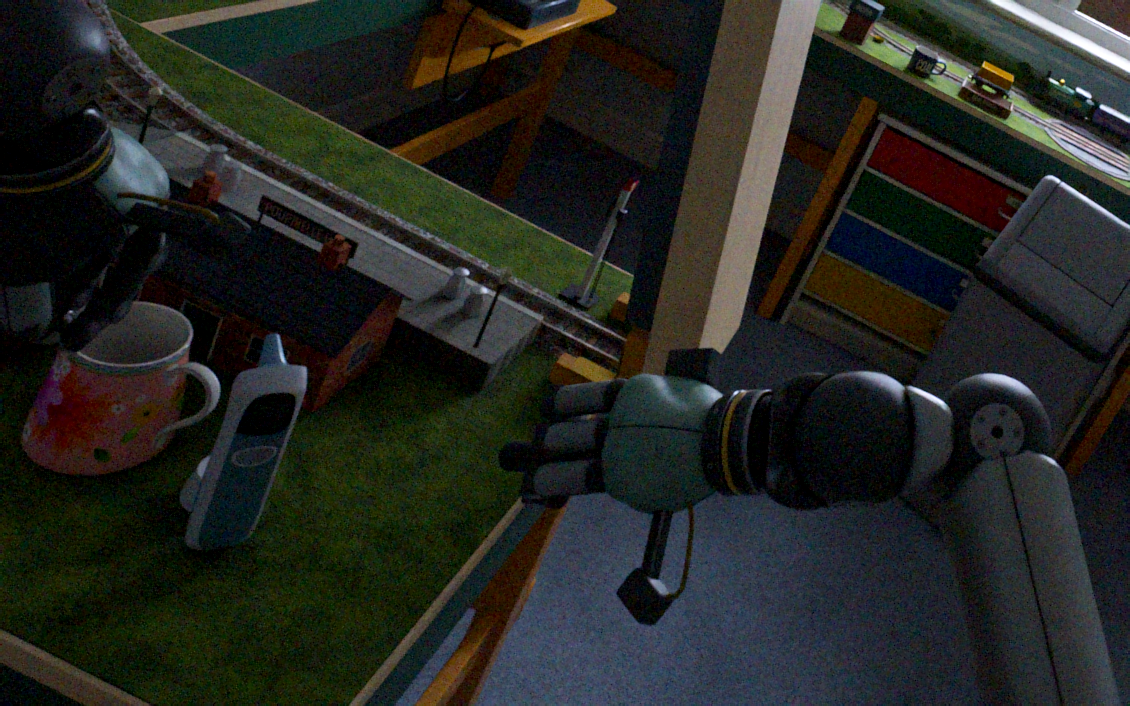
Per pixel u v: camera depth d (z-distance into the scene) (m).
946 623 2.023
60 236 0.507
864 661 1.844
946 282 2.655
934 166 2.588
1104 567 2.427
